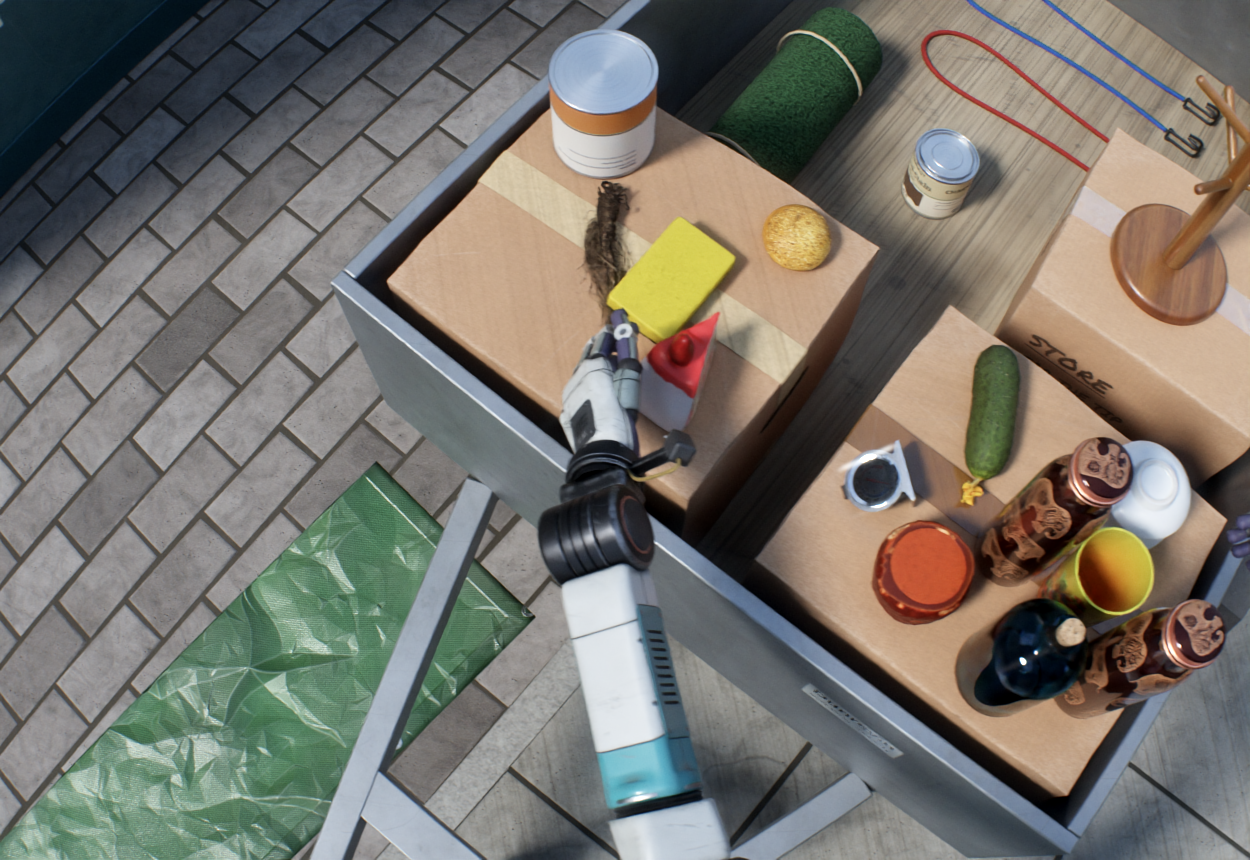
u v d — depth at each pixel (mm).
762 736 1719
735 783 1690
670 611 1265
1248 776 1680
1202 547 1091
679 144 1254
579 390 1006
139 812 1632
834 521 1096
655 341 1156
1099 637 943
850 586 1071
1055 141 1635
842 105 1546
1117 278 1246
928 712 1071
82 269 2007
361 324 1216
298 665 1740
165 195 2070
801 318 1176
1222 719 1721
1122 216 1284
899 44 1695
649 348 1160
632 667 837
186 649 1742
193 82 2176
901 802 1259
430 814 1283
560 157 1235
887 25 1709
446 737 1708
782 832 1277
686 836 787
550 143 1252
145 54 2194
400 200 2065
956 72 1678
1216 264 1240
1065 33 1723
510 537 1833
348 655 1750
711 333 1097
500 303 1176
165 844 1615
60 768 1654
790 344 1163
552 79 1132
